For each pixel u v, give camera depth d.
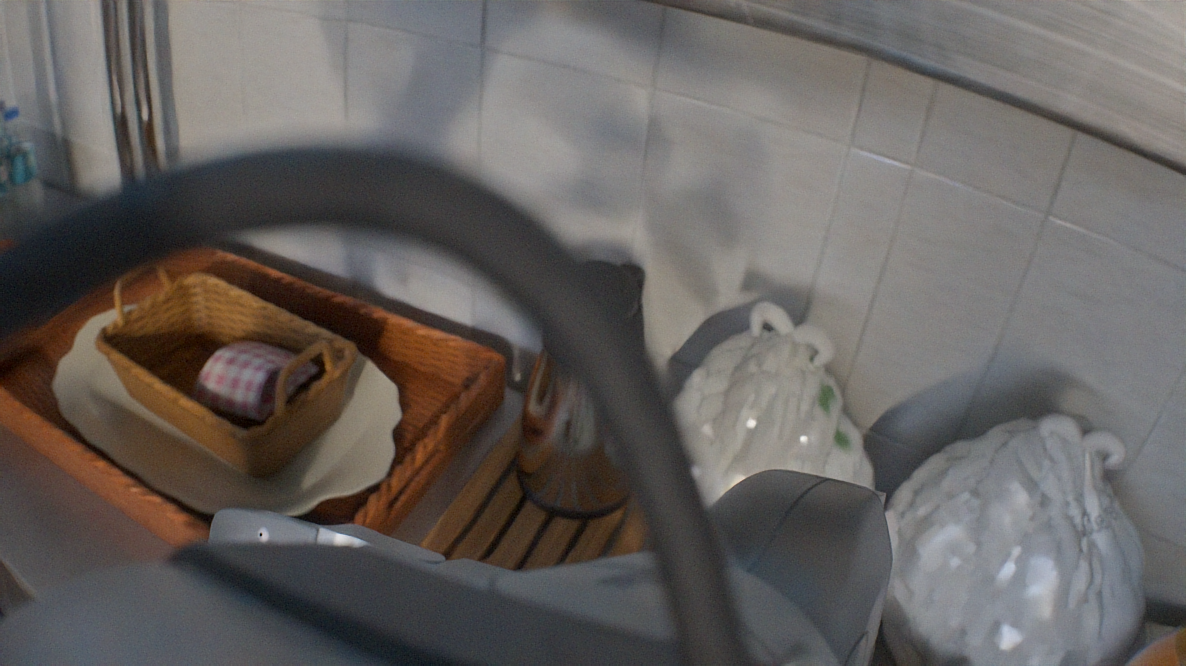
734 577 0.114
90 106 1.275
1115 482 0.799
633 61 0.823
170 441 0.912
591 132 0.886
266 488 0.878
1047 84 0.115
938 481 0.692
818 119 0.770
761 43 0.757
